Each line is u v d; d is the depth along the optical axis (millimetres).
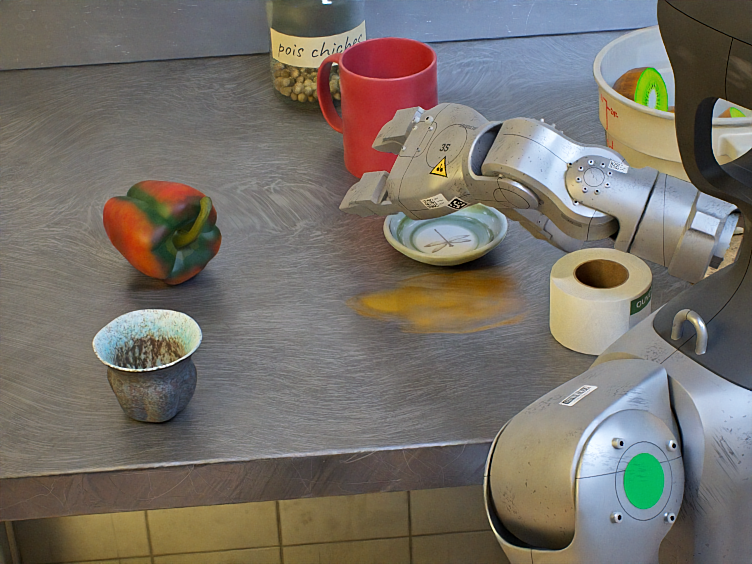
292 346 1274
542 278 1337
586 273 1273
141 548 2050
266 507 2030
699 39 802
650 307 1261
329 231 1407
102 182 1490
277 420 1200
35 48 1668
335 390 1227
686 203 1157
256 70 1660
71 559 2052
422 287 1332
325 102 1522
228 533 2047
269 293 1334
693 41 805
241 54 1687
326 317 1304
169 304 1327
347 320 1299
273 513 2035
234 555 2066
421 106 1438
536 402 865
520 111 1568
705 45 799
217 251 1347
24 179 1499
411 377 1236
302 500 2028
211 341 1283
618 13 1691
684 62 815
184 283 1351
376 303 1316
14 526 2020
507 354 1255
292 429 1191
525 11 1683
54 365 1266
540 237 1282
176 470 1168
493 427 1184
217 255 1383
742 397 831
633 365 852
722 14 789
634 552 815
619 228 1203
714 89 803
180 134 1557
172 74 1660
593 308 1228
